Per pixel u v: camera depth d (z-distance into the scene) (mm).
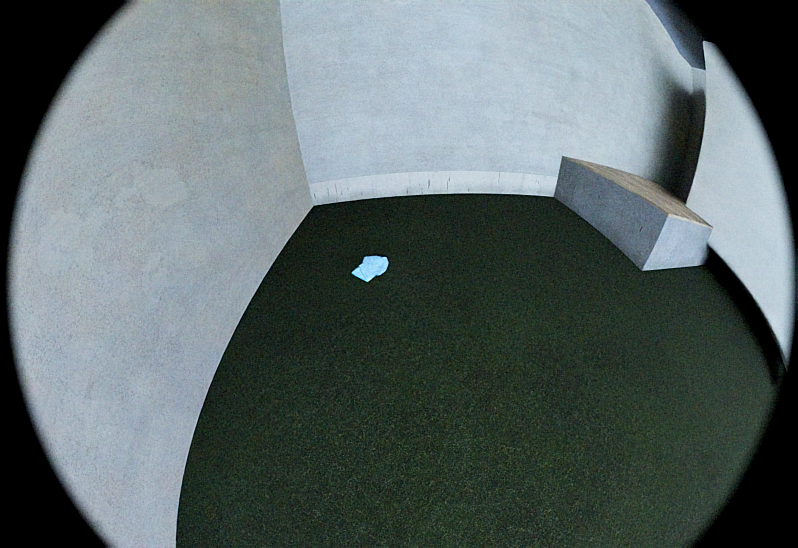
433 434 596
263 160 1193
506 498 414
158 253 512
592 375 649
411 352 831
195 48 367
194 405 586
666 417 399
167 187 519
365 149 1806
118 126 215
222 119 742
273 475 481
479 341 843
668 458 277
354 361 813
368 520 402
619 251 1260
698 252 938
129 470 183
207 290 777
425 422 628
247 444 548
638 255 1088
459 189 2086
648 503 200
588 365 684
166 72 301
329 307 1036
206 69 501
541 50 1090
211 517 307
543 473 444
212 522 294
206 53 445
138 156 347
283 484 464
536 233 1460
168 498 264
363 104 1535
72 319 154
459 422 617
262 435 581
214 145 737
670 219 778
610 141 1564
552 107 1462
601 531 222
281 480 473
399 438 593
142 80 215
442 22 1034
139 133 316
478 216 1685
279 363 808
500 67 1280
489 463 505
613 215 1290
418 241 1432
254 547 274
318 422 634
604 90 1194
